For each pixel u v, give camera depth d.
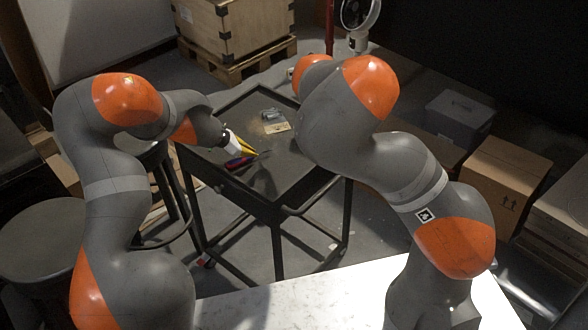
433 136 2.553
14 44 3.059
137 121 1.087
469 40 2.402
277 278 1.845
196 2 3.154
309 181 1.683
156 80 3.476
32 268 1.432
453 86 3.307
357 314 1.363
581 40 2.017
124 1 3.329
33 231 1.534
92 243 0.972
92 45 3.315
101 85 1.026
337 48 3.713
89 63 3.357
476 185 2.051
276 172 1.665
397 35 2.723
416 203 0.979
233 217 2.530
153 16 3.527
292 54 3.637
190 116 1.416
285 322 1.352
